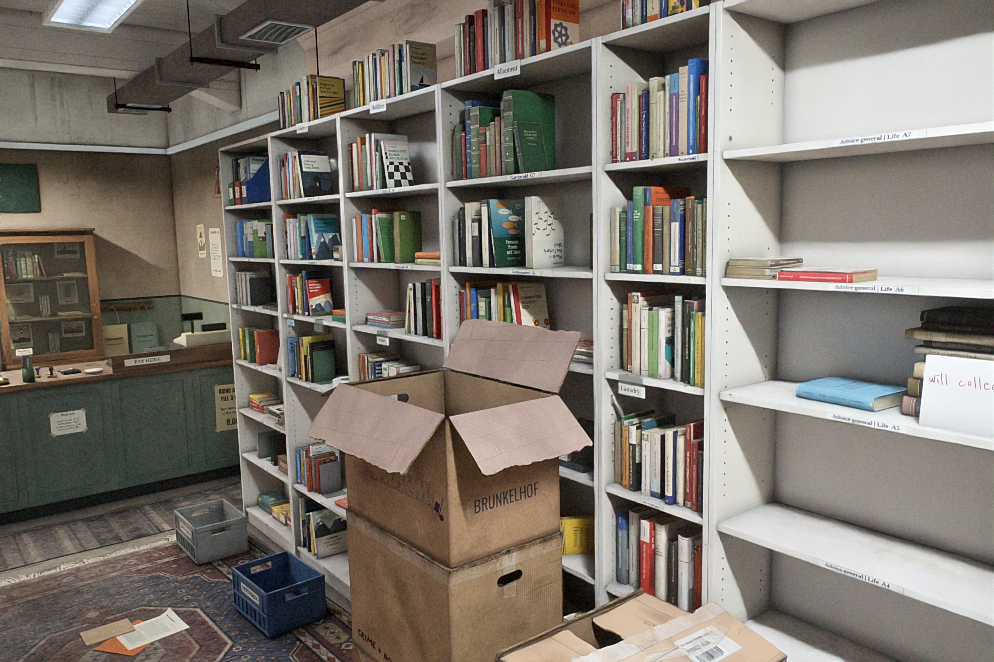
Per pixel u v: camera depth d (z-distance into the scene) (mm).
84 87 7009
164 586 4086
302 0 3411
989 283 1577
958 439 1517
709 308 1943
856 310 1921
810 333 2025
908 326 1826
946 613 1823
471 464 2070
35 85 6776
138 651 3450
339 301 4186
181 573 4239
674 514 2115
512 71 2450
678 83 1991
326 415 2393
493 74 2546
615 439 2318
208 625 3667
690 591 2154
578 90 2605
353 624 2574
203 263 7017
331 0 3421
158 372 5481
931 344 1639
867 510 1951
